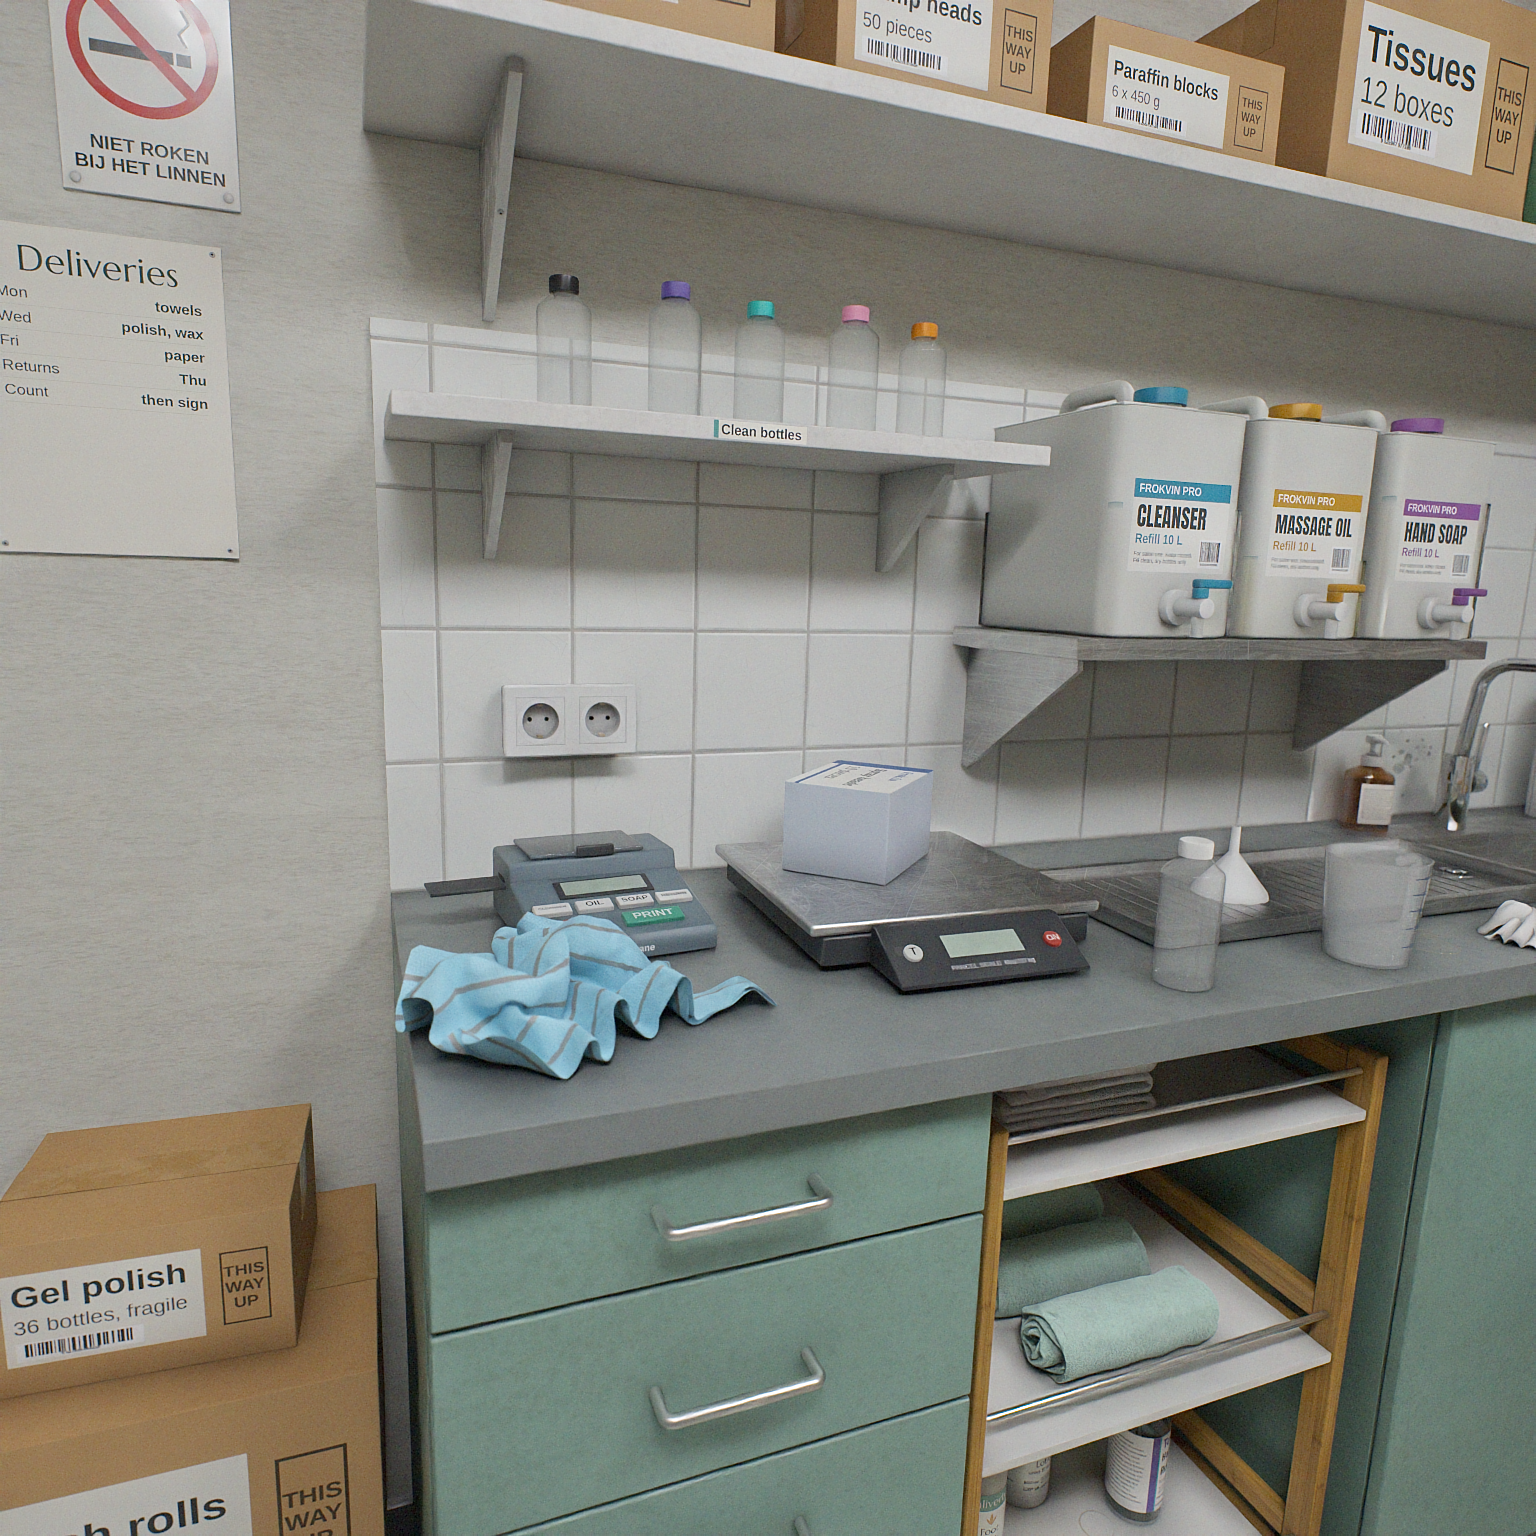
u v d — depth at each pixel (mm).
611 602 1215
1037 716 1462
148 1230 879
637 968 898
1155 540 1161
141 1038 1123
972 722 1398
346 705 1139
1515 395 1703
